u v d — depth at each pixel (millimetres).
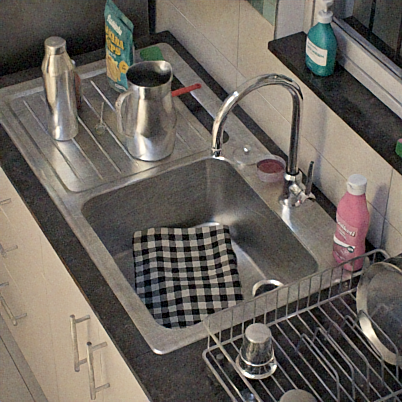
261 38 2453
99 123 2595
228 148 2528
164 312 2398
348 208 2141
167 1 2859
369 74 2251
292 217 2350
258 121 2598
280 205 2379
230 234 2588
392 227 2204
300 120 2235
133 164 2491
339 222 2181
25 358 3036
